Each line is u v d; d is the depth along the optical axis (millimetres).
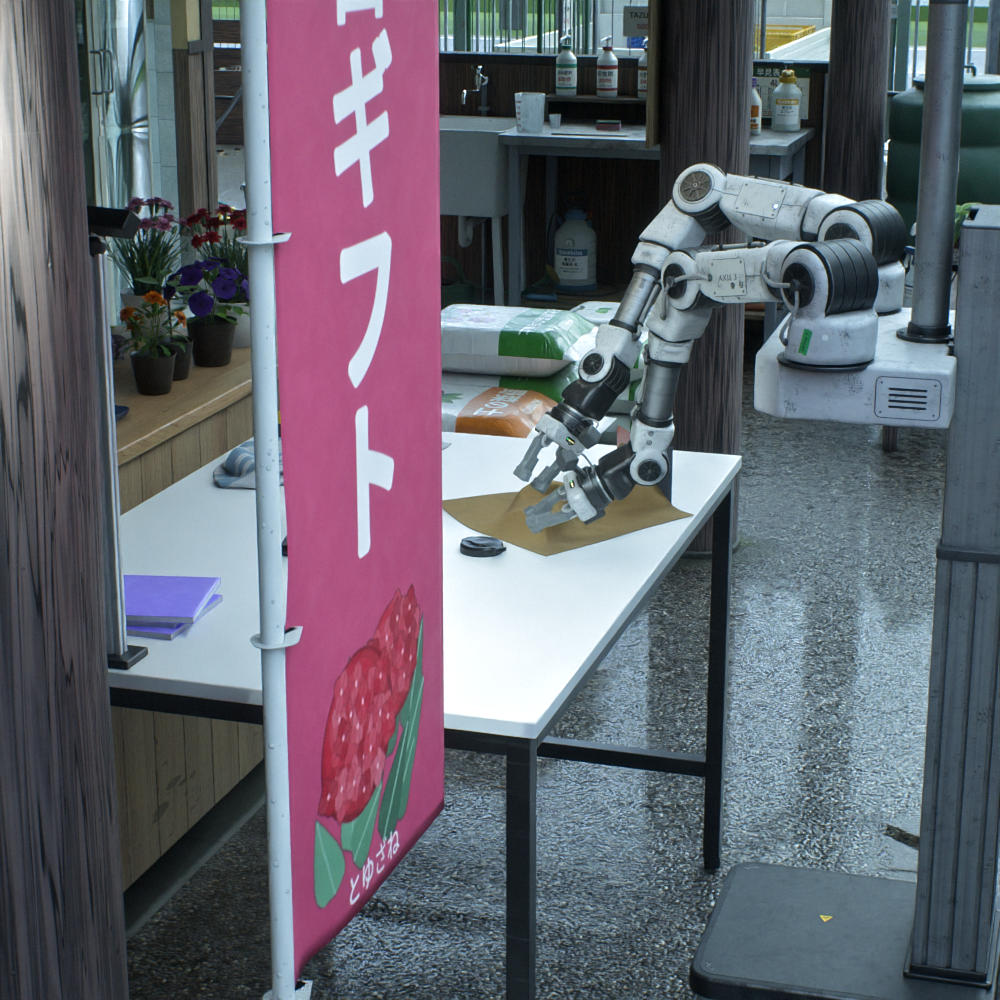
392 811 2314
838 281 2707
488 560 3185
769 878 3380
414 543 2306
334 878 2164
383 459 2190
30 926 2242
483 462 3719
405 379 2232
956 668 2937
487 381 5646
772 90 8330
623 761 3955
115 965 2359
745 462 6722
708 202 3192
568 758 3988
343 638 2122
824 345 2726
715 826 3934
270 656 1941
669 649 5091
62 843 2240
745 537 5957
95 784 2277
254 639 1952
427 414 2310
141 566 3155
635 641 5144
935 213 2857
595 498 3152
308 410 1981
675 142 5490
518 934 2672
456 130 8212
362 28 2029
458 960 3627
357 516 2131
